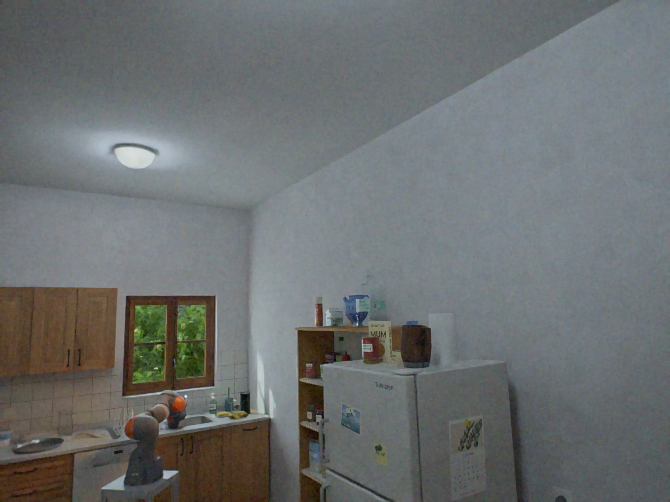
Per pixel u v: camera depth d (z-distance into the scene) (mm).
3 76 2116
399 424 1616
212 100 2426
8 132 2741
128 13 1712
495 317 2128
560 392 1836
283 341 4029
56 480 3174
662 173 1567
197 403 4364
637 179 1635
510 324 2056
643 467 1563
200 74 2163
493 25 1854
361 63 2112
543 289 1927
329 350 3243
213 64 2081
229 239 4796
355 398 1854
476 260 2243
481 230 2227
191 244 4553
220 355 4562
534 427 1925
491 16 1796
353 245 3173
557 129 1913
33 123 2629
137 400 4065
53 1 1632
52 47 1907
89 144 2972
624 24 1701
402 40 1941
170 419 3787
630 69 1675
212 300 4666
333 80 2258
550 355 1883
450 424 1695
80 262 3960
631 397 1610
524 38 1949
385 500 1667
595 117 1778
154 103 2438
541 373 1912
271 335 4252
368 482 1749
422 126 2635
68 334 3554
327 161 3453
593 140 1780
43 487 3128
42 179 3664
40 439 3429
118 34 1837
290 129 2838
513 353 2034
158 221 4398
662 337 1539
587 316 1761
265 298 4419
